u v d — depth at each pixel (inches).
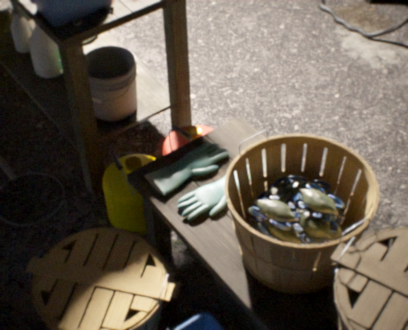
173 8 111.72
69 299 100.62
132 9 105.69
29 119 139.59
